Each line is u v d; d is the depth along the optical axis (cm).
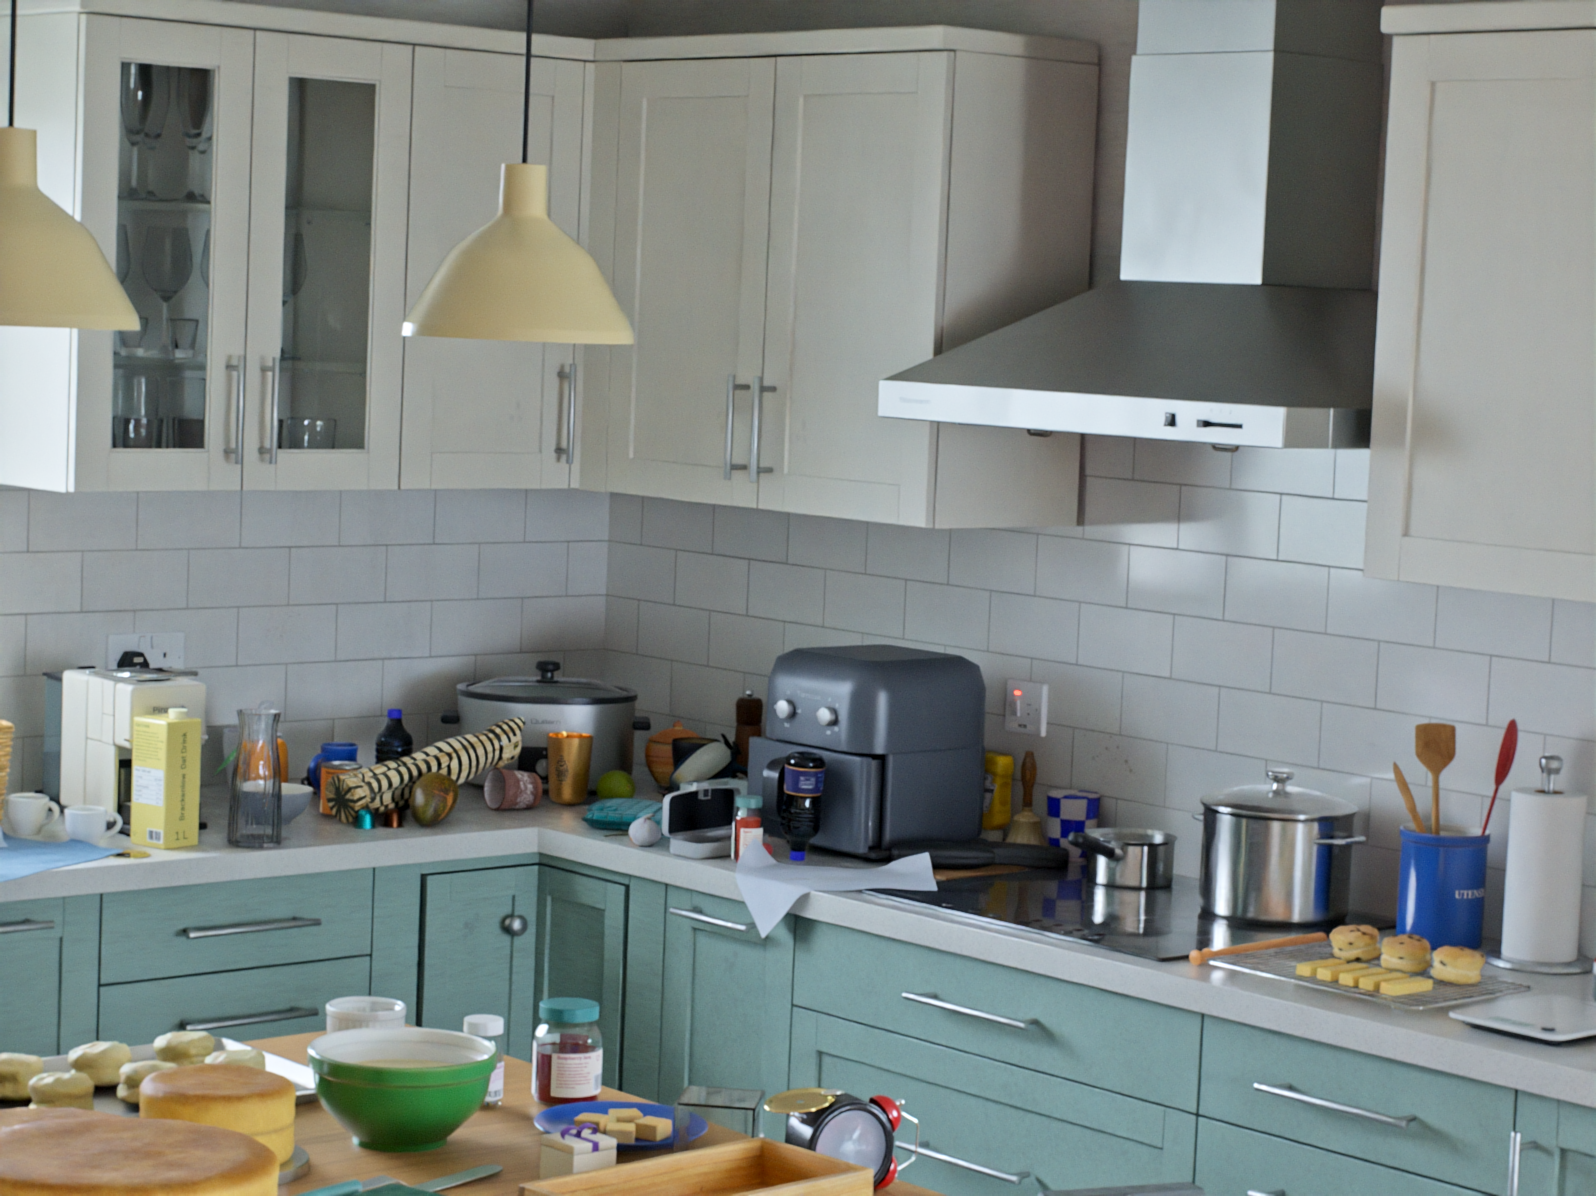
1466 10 445.8
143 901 509.1
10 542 555.6
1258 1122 445.7
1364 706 506.4
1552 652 481.5
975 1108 485.5
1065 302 507.7
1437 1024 429.0
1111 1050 464.7
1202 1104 452.8
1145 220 503.1
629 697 592.4
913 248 525.5
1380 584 503.7
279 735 565.1
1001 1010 480.1
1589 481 436.2
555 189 578.9
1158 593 536.1
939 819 539.1
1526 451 443.3
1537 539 442.4
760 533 605.4
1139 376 478.5
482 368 573.2
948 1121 489.6
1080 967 465.8
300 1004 529.3
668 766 601.5
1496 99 445.5
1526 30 443.2
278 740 565.0
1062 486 544.1
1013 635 559.8
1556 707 481.2
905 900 498.4
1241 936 480.4
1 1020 496.1
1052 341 498.8
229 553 583.1
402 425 562.6
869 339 534.5
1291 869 488.0
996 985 480.7
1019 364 497.0
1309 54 490.3
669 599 624.4
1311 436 458.0
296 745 595.7
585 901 549.0
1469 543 449.4
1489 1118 418.4
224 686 584.9
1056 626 552.5
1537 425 441.9
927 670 536.0
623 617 634.4
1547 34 438.4
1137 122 503.8
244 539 584.9
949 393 500.6
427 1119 341.2
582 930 551.0
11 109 301.8
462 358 570.3
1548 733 482.3
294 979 528.2
